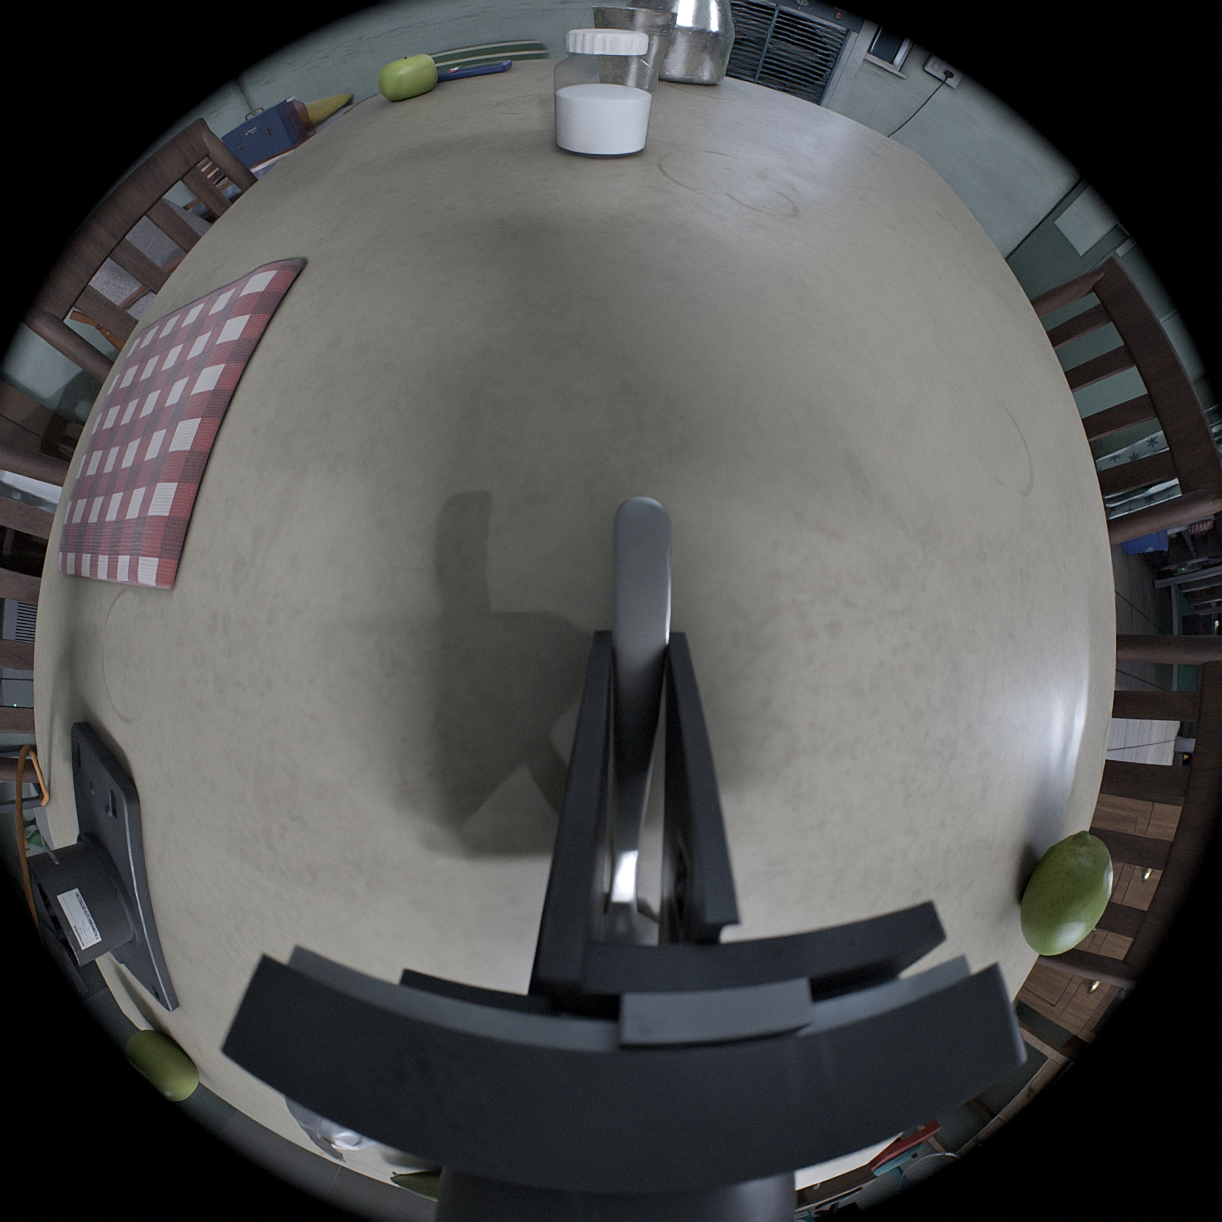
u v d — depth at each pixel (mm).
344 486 116
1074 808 115
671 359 126
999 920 107
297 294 126
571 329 126
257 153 490
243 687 108
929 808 113
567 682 113
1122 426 185
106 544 103
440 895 104
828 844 110
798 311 132
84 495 102
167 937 87
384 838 105
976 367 138
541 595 115
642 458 121
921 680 117
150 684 104
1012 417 136
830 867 110
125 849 83
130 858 84
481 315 125
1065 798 115
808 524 121
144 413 110
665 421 123
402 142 147
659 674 99
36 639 96
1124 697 202
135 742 101
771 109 177
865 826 111
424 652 112
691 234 135
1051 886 84
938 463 128
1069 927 63
